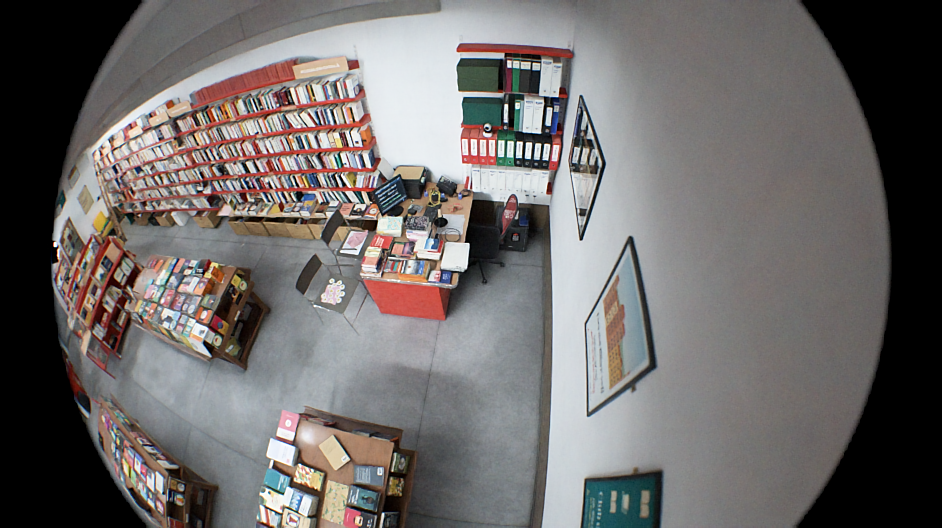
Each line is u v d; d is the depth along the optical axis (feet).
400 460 6.544
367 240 12.209
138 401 8.615
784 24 0.787
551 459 6.901
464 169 12.095
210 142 10.874
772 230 1.371
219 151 11.178
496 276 12.798
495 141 9.835
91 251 10.253
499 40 8.036
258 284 12.863
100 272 8.888
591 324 5.331
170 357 10.340
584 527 3.484
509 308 11.904
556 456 6.457
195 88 9.188
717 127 1.917
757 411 1.268
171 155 11.125
